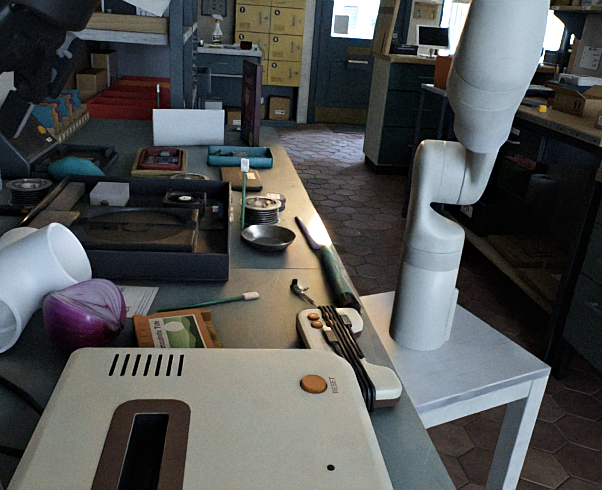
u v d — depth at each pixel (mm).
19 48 418
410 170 3617
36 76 468
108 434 324
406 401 483
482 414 1897
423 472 408
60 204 785
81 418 335
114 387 364
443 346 928
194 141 1297
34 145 1012
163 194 912
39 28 435
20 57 426
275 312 609
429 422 808
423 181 810
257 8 5799
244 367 395
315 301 639
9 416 430
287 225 860
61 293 523
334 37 6372
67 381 367
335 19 6314
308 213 919
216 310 603
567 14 2923
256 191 1010
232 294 640
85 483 291
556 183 2999
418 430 450
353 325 553
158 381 374
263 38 5920
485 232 2950
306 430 340
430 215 843
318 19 6255
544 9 577
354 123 6785
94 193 797
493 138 699
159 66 2304
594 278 1899
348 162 5053
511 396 877
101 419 336
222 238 769
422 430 450
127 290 629
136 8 1594
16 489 284
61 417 335
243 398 364
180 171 999
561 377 2108
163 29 1548
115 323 490
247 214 849
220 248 737
